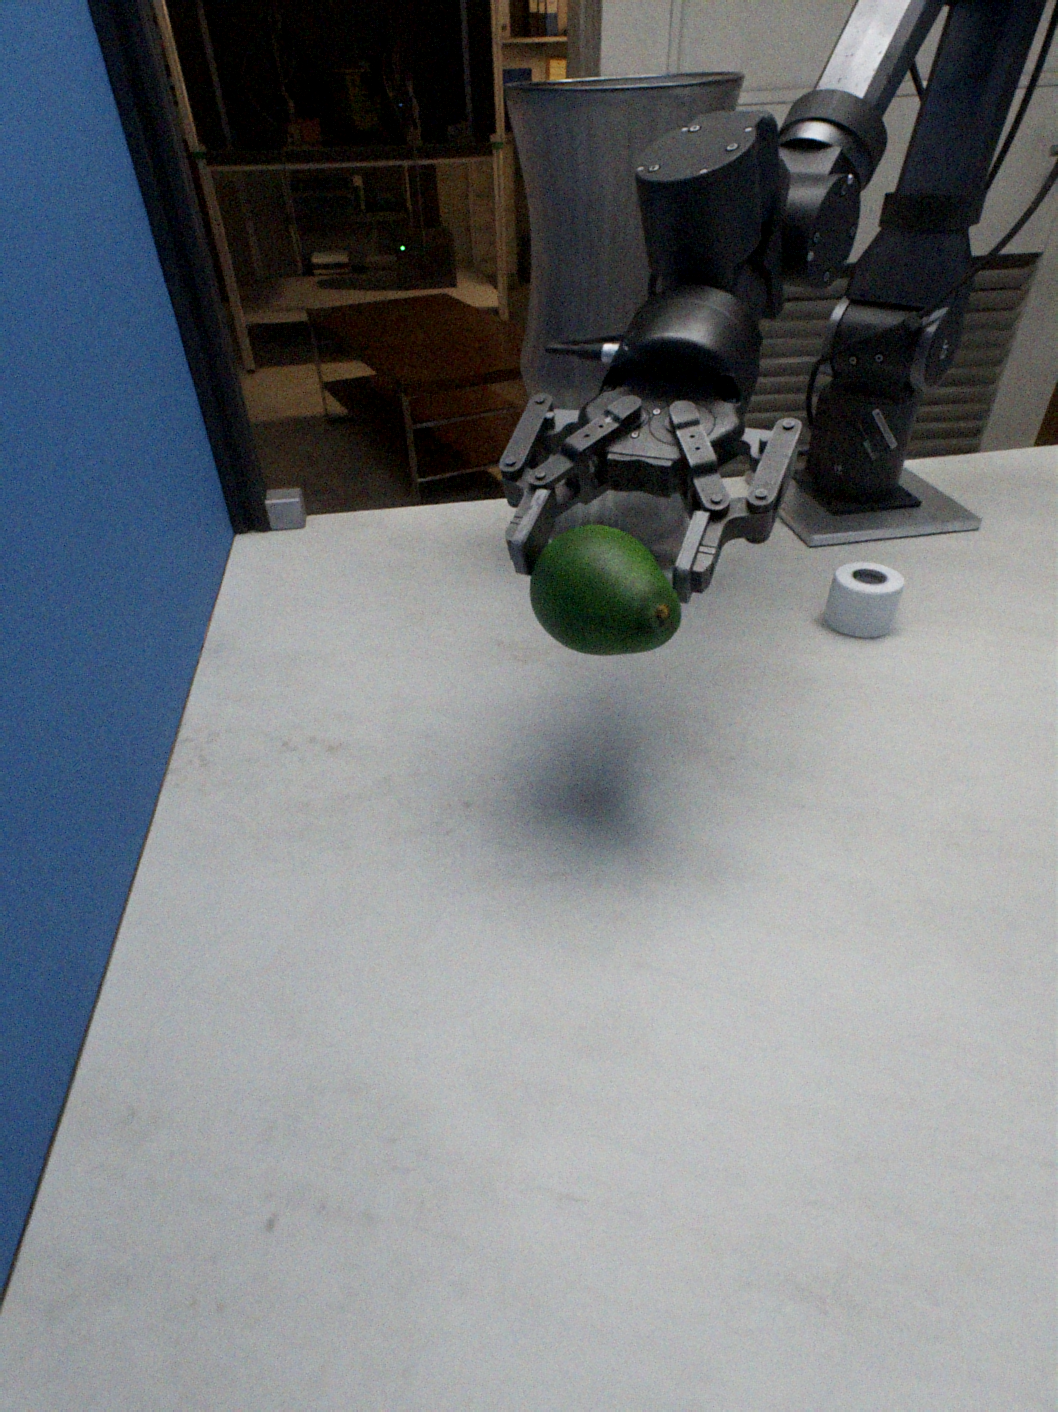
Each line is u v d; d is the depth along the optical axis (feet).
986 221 5.006
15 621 1.051
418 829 1.393
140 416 1.647
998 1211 0.913
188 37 13.084
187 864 1.346
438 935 1.218
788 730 1.577
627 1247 0.891
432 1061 1.062
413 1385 0.806
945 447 5.859
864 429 2.175
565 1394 0.797
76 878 1.134
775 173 1.404
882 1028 1.084
